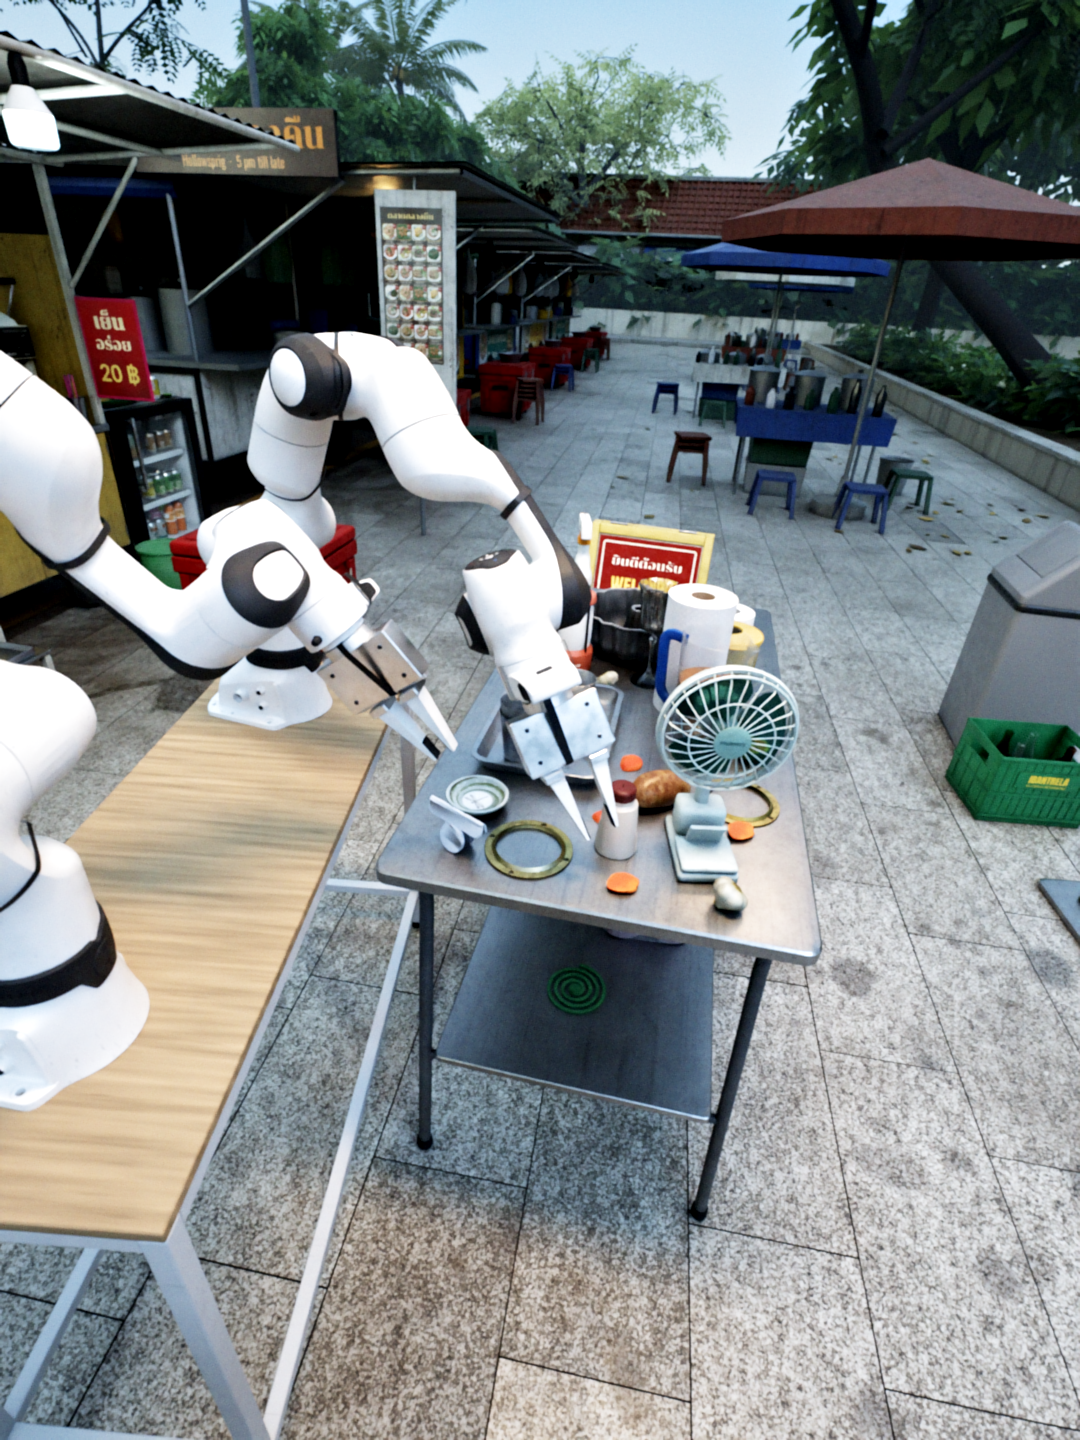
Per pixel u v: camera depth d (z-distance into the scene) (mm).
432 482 926
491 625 873
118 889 947
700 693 895
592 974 1429
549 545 968
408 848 1038
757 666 1610
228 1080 730
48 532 667
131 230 5631
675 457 6526
